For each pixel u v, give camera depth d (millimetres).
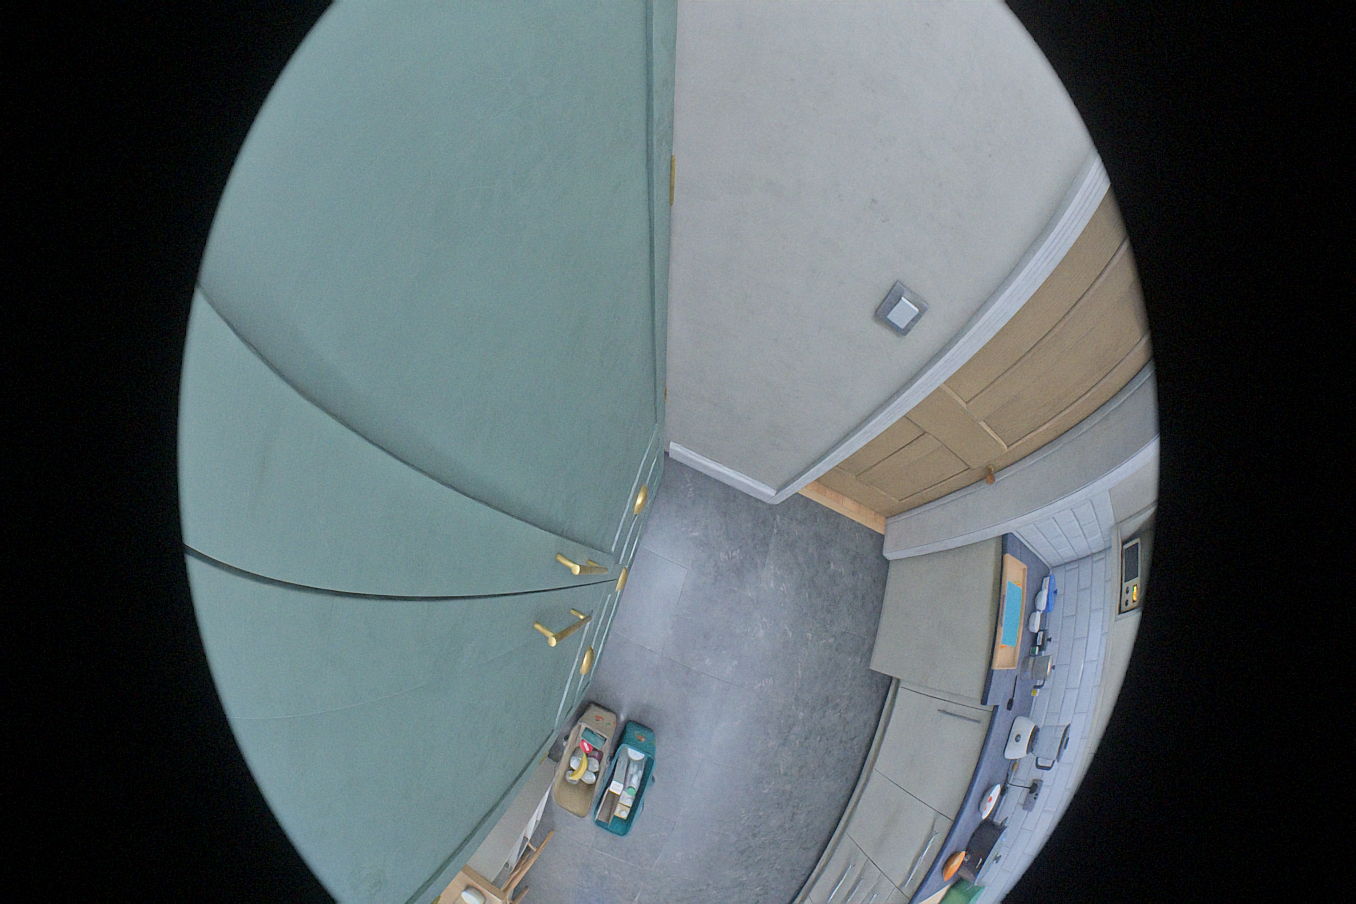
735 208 459
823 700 1284
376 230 69
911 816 568
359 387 86
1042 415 429
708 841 1035
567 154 172
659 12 149
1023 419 509
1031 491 519
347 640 80
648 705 1291
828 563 1504
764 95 278
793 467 1172
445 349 139
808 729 1238
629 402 585
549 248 203
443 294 124
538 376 252
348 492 84
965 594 817
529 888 806
